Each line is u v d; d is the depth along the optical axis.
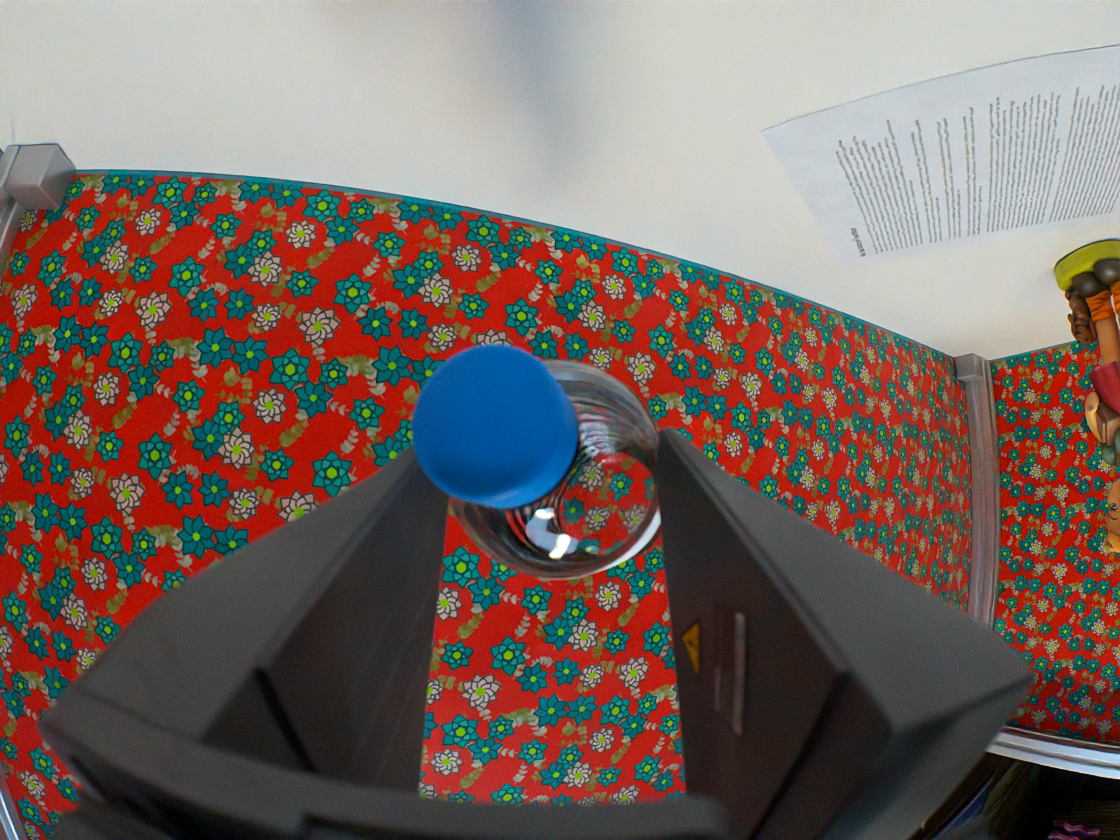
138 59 0.150
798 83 0.197
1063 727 0.370
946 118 0.190
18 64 0.110
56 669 0.174
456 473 0.073
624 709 0.327
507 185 0.310
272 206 0.280
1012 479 0.559
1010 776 1.684
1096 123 0.141
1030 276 0.336
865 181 0.265
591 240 0.374
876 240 0.336
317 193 0.294
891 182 0.260
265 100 0.207
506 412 0.074
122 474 0.221
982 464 0.592
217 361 0.256
